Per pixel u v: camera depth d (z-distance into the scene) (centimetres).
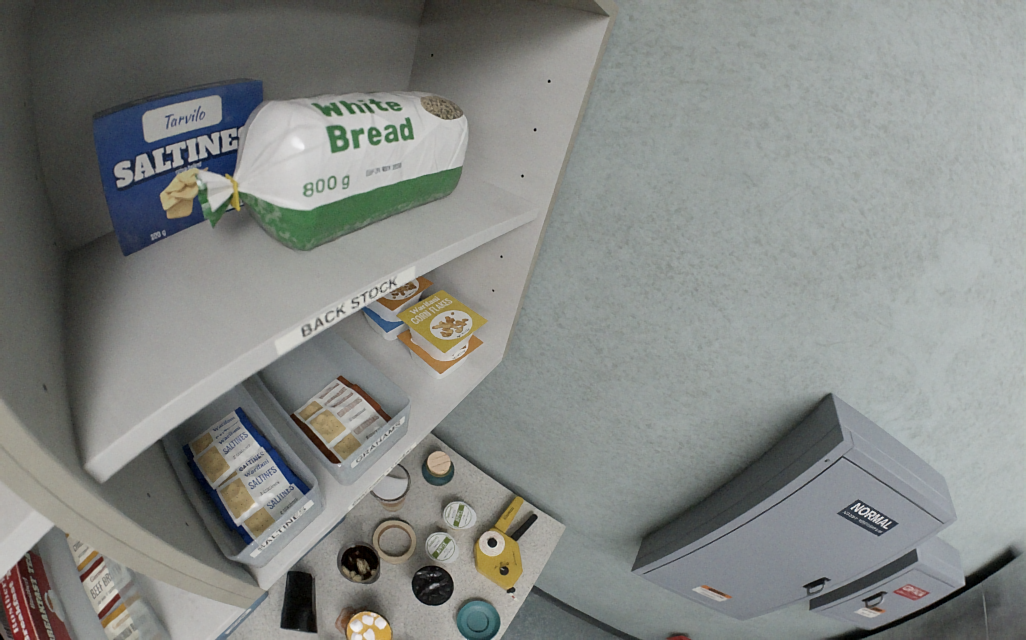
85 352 10.0
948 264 22.9
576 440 68.3
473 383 54.0
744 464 50.7
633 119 37.8
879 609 34.3
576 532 86.8
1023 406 16.7
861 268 30.5
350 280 23.5
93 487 6.6
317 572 55.5
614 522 76.0
